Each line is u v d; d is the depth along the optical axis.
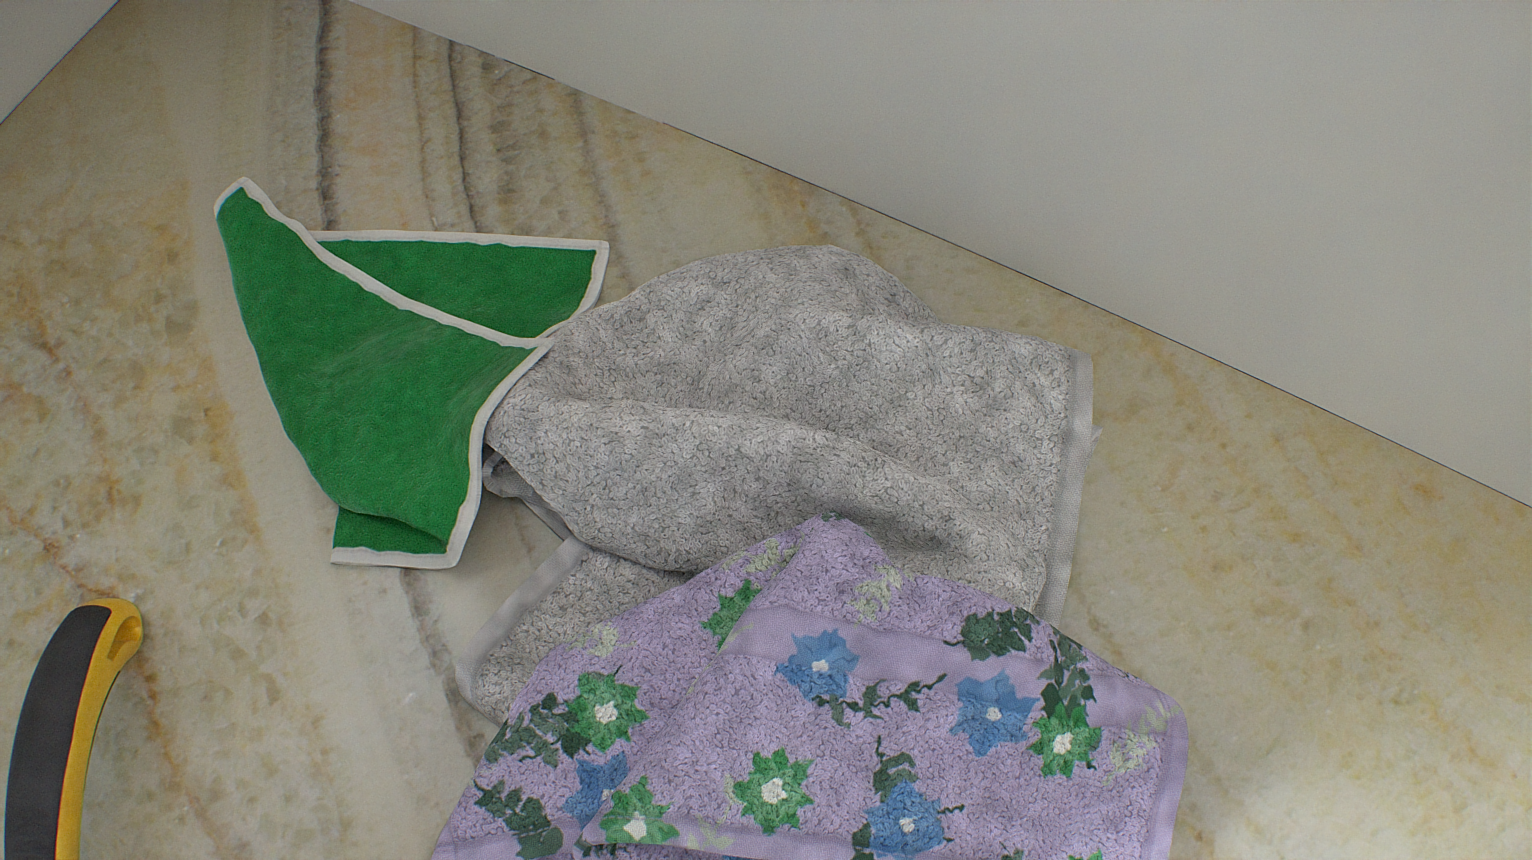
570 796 0.434
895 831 0.440
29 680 0.488
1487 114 0.375
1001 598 0.459
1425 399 0.501
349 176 0.594
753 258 0.532
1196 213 0.482
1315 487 0.526
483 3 0.591
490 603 0.504
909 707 0.442
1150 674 0.492
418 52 0.627
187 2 0.646
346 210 0.585
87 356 0.553
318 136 0.605
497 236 0.576
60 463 0.530
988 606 0.443
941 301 0.564
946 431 0.505
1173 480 0.527
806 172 0.584
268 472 0.528
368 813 0.469
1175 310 0.537
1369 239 0.446
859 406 0.503
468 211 0.584
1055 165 0.499
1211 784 0.474
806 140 0.564
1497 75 0.362
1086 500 0.524
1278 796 0.472
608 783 0.438
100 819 0.465
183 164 0.599
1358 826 0.466
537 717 0.439
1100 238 0.523
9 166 0.601
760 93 0.551
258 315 0.545
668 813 0.416
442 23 0.621
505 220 0.582
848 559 0.438
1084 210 0.513
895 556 0.484
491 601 0.505
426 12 0.620
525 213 0.584
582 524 0.479
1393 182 0.418
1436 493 0.525
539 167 0.595
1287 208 0.455
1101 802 0.458
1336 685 0.490
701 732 0.424
